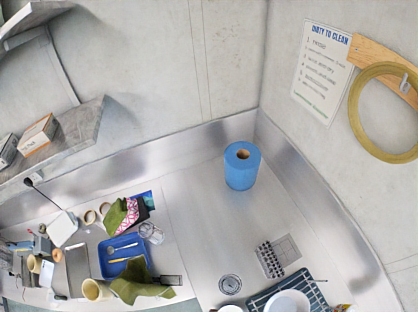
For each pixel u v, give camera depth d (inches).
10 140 11.63
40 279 14.72
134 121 24.90
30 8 3.49
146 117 25.41
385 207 12.32
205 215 30.10
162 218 29.73
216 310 18.08
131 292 15.51
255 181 34.51
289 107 24.94
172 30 17.87
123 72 18.96
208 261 24.44
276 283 21.12
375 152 12.95
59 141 13.29
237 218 29.47
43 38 9.26
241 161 28.40
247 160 28.47
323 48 14.79
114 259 23.51
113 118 22.79
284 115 26.88
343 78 14.07
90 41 14.03
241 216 29.69
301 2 14.06
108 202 30.89
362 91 12.54
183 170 37.09
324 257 22.75
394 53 7.36
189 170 37.04
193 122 30.21
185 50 20.55
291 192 30.94
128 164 29.75
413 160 8.62
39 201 24.06
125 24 14.80
